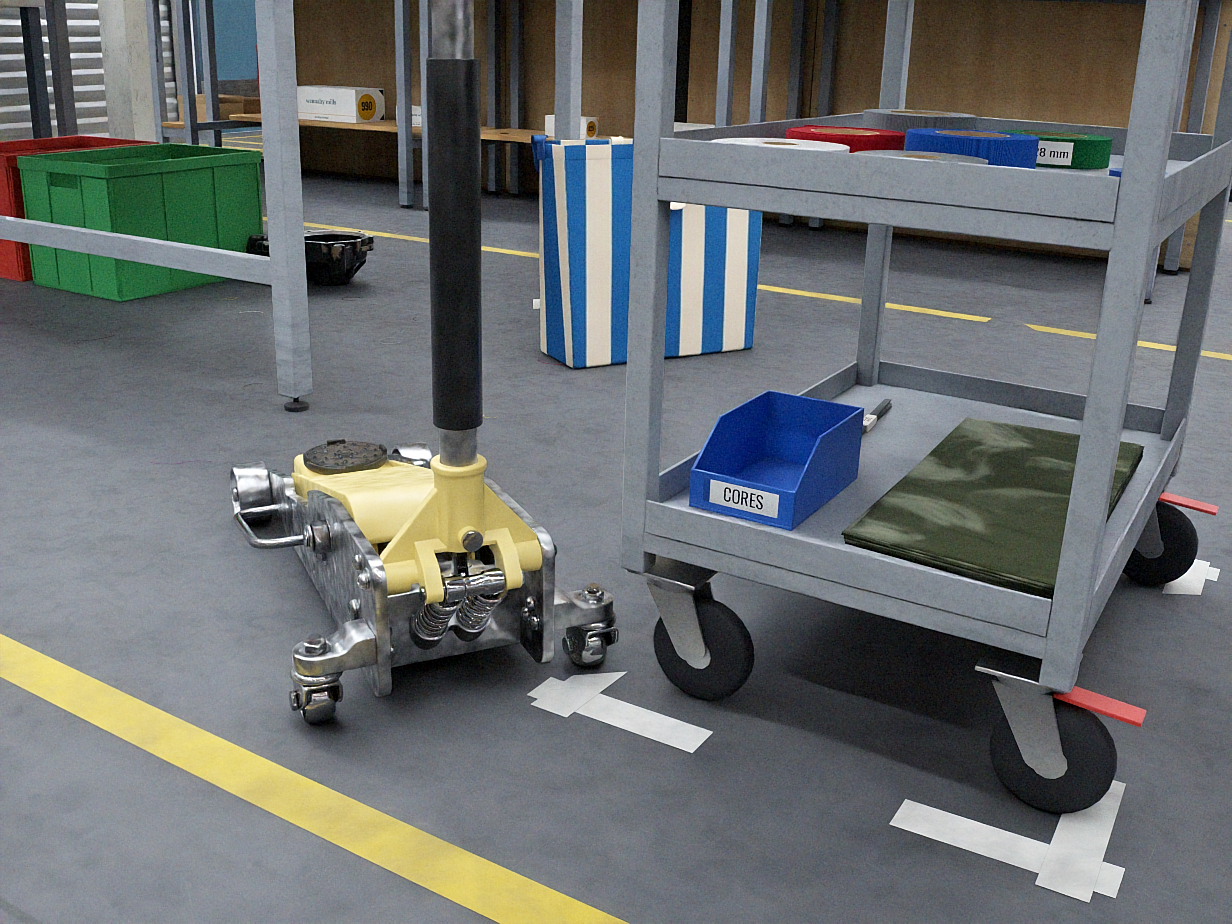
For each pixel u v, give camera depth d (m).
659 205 0.969
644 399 1.023
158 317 2.509
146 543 1.419
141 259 2.024
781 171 0.901
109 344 2.290
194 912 0.828
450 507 1.025
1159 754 1.048
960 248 3.636
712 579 1.371
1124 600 1.344
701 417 1.948
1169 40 0.739
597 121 4.055
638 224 0.979
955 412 1.431
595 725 1.075
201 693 1.105
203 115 4.921
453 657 1.184
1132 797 0.987
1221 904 0.860
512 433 1.845
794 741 1.058
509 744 1.042
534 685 1.138
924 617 0.942
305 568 1.368
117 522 1.476
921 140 1.005
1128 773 1.020
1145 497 1.093
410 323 2.509
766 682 1.155
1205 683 1.169
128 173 2.582
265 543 1.272
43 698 1.085
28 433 1.784
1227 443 1.898
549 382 2.116
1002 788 0.997
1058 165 1.135
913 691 1.145
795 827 0.942
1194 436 1.928
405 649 1.111
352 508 1.153
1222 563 1.448
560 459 1.739
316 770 0.996
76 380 2.055
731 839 0.926
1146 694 1.147
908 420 1.395
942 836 0.933
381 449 1.462
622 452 1.776
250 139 6.486
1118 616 1.305
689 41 4.002
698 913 0.845
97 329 2.400
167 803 0.945
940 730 1.080
